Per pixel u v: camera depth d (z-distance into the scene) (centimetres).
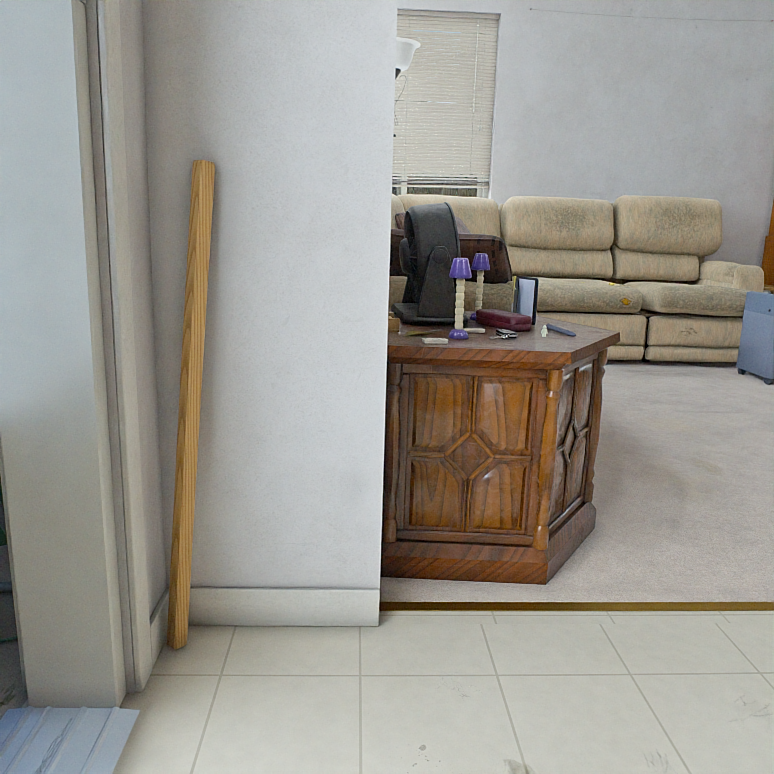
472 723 104.5
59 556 98.8
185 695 108.6
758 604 140.3
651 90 451.4
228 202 112.1
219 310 115.9
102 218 92.6
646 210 433.8
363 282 115.9
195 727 101.7
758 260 479.5
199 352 112.6
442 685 113.1
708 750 100.1
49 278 90.1
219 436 120.7
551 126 453.7
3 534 136.9
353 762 96.1
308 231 113.7
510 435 142.3
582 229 431.7
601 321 383.9
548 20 439.1
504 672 116.9
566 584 146.9
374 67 108.5
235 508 123.8
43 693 103.6
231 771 93.7
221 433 120.6
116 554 102.8
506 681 114.6
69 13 83.2
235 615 127.3
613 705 109.3
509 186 461.1
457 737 101.5
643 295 398.0
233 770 93.9
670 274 439.9
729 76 451.5
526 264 434.4
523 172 459.5
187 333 111.5
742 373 377.2
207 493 123.0
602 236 432.7
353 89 109.1
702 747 100.6
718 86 452.6
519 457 143.1
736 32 445.5
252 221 112.9
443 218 163.6
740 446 247.6
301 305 116.3
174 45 106.5
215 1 105.4
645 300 395.0
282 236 113.7
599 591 144.4
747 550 165.1
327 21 106.7
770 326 348.6
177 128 109.2
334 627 128.6
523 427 141.8
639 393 325.4
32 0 82.7
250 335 117.1
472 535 147.4
